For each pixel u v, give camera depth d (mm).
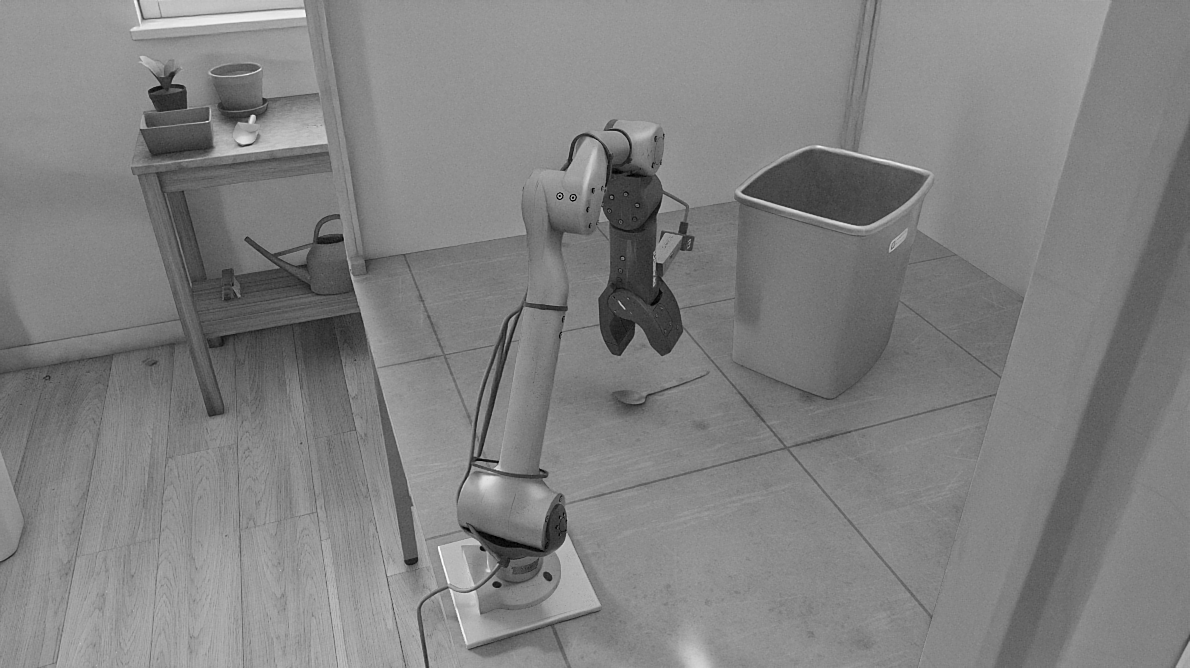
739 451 1261
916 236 1847
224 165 2327
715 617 1012
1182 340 87
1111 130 82
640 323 1249
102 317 2894
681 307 1605
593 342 1507
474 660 965
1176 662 88
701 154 1915
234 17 2608
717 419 1324
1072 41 1429
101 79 2552
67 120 2575
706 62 1811
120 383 2813
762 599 1034
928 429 1302
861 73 1918
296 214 2943
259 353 2956
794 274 1293
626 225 1178
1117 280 85
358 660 1924
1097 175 85
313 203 2944
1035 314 95
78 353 2915
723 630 997
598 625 1004
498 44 1646
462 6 1590
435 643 1961
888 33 1846
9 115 2518
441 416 1334
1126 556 90
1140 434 93
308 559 2174
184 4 2604
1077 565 105
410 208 1747
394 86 1619
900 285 1415
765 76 1874
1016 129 1572
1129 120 80
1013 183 1602
